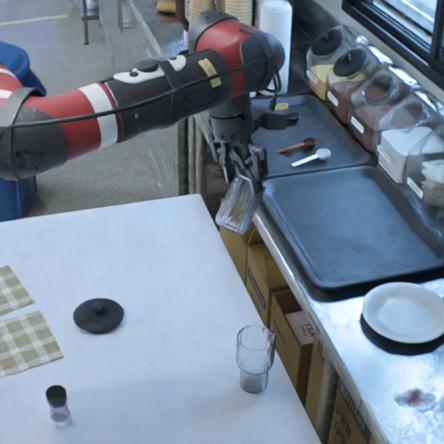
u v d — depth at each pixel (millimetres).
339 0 2588
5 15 5790
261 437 1424
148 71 1039
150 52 3010
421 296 1581
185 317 1714
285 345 2017
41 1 6067
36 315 1705
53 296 1766
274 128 1374
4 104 966
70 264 1870
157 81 1034
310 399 1952
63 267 1860
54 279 1820
